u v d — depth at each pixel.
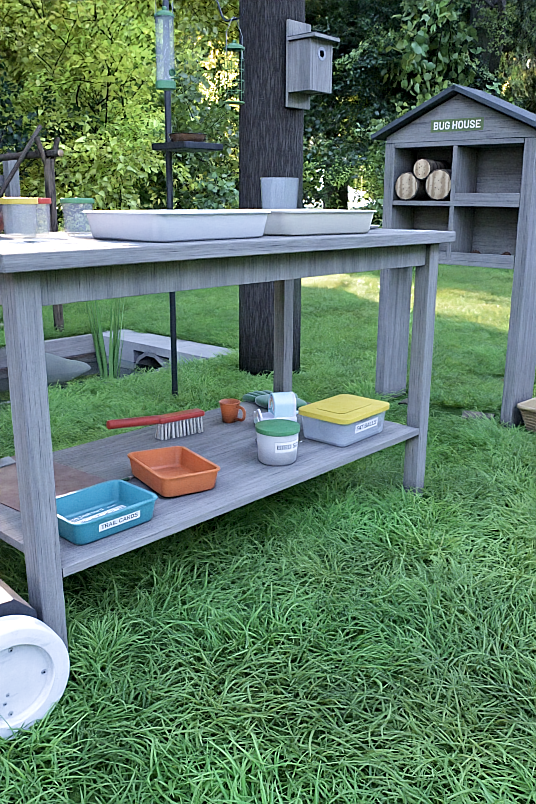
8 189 5.803
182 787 1.078
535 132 2.553
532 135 2.562
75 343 4.700
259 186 3.398
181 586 1.656
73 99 7.476
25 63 9.030
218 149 2.826
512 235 2.854
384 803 1.046
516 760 1.090
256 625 1.460
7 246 1.235
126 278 1.289
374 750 1.132
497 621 1.470
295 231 1.621
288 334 2.399
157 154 7.595
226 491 1.637
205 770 1.110
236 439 1.992
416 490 2.105
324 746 1.174
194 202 7.789
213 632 1.408
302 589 1.607
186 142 2.708
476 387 3.342
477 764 1.092
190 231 1.392
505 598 1.570
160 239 1.352
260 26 3.218
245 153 3.402
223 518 1.962
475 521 1.995
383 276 3.094
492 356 4.050
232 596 1.555
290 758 1.105
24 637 1.156
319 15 13.097
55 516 1.257
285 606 1.546
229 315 5.392
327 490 2.074
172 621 1.470
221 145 2.833
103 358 4.165
